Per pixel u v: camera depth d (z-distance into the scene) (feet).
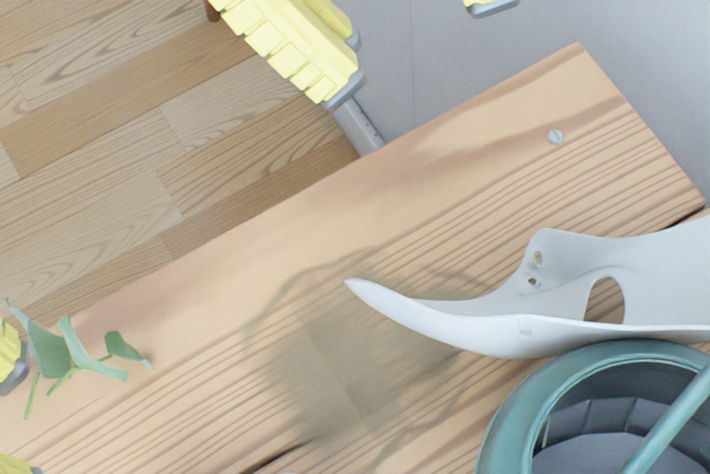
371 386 2.100
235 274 2.192
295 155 5.000
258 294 2.176
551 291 2.052
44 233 4.922
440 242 2.197
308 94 1.766
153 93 5.141
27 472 1.507
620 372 1.654
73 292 4.820
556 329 1.707
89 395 2.120
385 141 4.741
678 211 2.198
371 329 2.139
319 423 2.080
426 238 2.201
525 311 2.035
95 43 5.250
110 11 5.308
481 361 2.110
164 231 4.900
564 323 1.682
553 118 2.280
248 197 4.939
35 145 5.076
